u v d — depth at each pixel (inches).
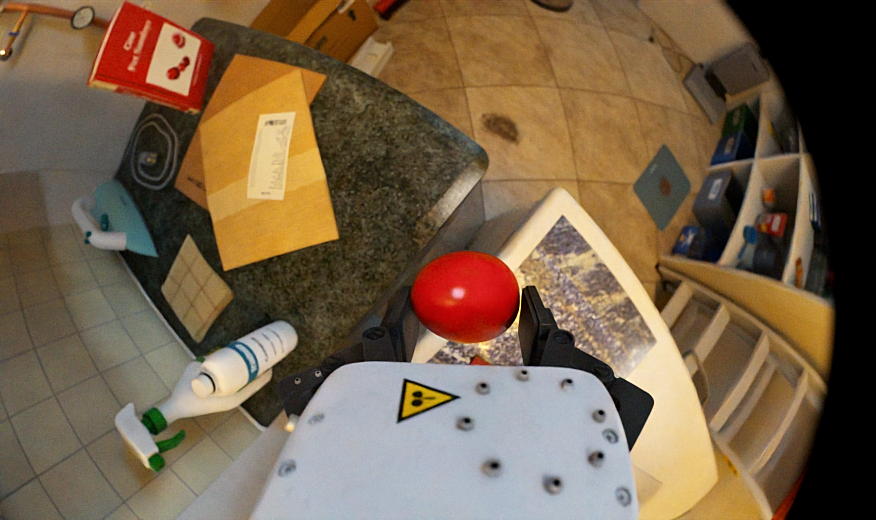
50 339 12.12
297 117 14.11
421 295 5.24
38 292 12.90
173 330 21.37
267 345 14.68
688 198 28.94
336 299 16.34
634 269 37.17
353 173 14.44
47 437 8.44
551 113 36.12
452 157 12.80
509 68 36.04
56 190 19.82
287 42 13.71
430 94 41.82
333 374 3.90
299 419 3.30
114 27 6.85
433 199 13.59
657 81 24.23
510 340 16.14
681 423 12.39
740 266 15.74
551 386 2.83
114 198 18.53
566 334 4.02
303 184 15.19
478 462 2.18
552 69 33.34
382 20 39.57
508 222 20.94
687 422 12.13
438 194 13.46
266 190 15.77
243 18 27.38
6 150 11.84
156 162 18.55
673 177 29.45
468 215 45.30
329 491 2.24
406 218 14.21
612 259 13.06
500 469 1.99
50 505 6.06
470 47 36.91
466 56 37.73
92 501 8.32
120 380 14.98
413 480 2.17
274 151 14.89
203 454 15.74
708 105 17.63
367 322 49.07
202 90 15.64
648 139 29.89
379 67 41.66
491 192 43.22
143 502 10.60
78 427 10.55
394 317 5.25
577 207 13.24
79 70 14.72
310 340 17.46
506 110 38.66
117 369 15.32
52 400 10.06
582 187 37.73
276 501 2.25
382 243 14.86
